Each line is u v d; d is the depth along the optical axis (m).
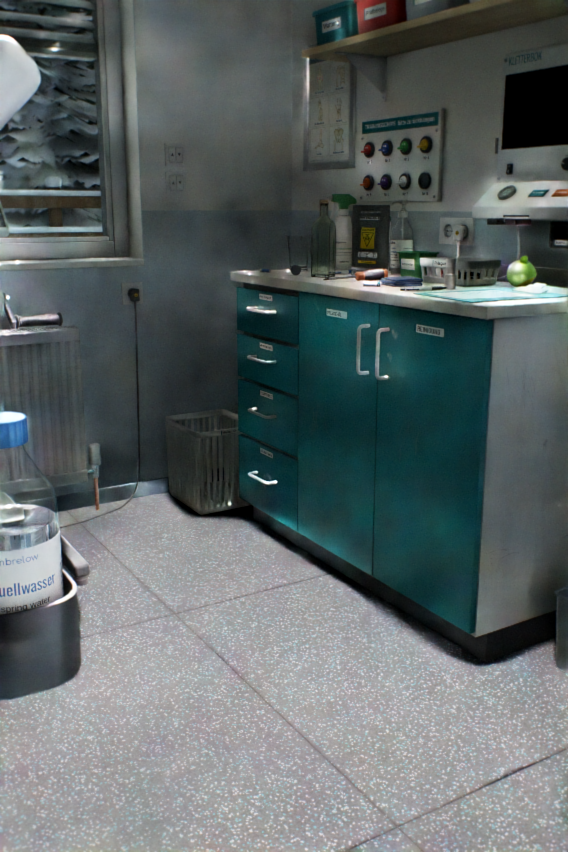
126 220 3.268
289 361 2.679
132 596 2.523
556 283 2.350
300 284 2.540
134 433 3.326
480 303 1.952
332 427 2.517
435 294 2.113
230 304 3.427
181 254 3.274
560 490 2.173
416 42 2.603
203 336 3.394
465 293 2.142
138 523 3.106
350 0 2.668
